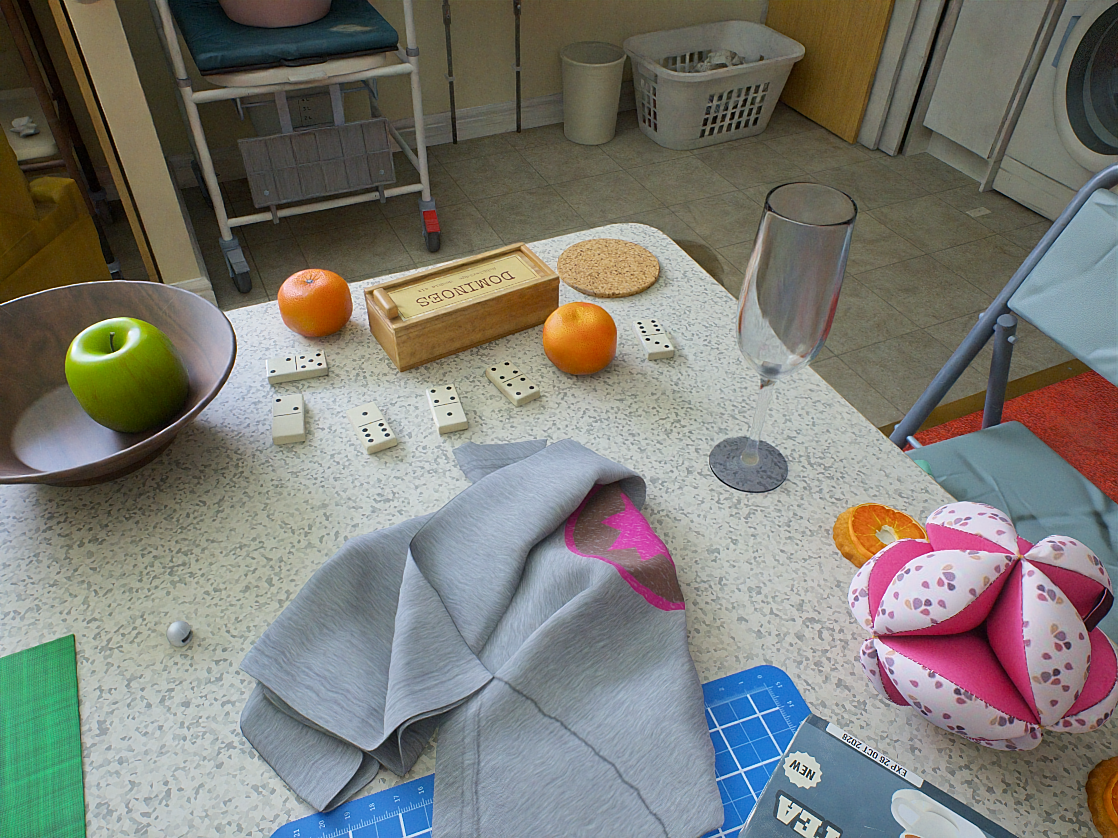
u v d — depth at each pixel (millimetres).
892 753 476
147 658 511
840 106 2740
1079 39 2127
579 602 504
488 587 543
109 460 543
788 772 397
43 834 436
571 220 2376
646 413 681
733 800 452
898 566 476
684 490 619
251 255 2208
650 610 521
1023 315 966
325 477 622
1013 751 479
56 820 441
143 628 526
